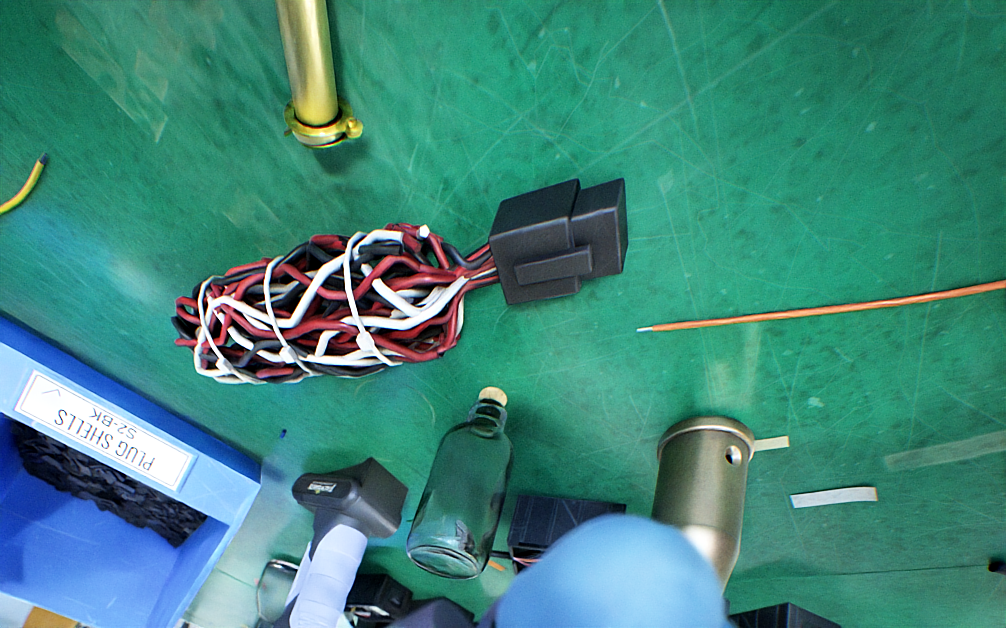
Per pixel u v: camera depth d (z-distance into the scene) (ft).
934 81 0.439
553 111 0.523
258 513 1.758
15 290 1.041
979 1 0.395
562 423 0.925
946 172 0.486
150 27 0.565
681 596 0.168
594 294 0.684
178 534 1.946
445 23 0.489
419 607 2.050
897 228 0.532
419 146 0.586
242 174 0.678
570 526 1.104
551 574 0.190
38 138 0.723
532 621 0.200
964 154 0.473
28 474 1.917
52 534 1.934
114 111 0.657
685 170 0.535
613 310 0.697
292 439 1.249
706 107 0.489
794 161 0.506
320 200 0.678
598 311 0.705
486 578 1.680
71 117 0.681
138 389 1.245
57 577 1.927
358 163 0.622
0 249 0.947
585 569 0.178
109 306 0.998
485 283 0.651
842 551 1.018
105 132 0.685
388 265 0.613
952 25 0.410
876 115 0.465
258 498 1.642
